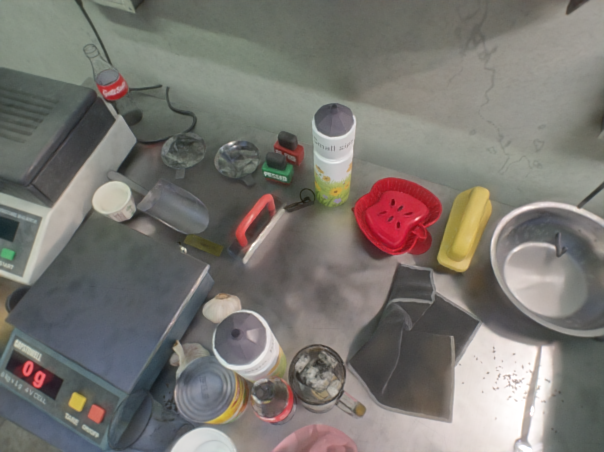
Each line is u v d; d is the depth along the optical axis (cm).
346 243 69.2
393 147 75.5
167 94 87.2
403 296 63.4
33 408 58.7
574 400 56.3
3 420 133.9
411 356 59.3
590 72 49.7
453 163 72.7
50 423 57.6
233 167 77.7
